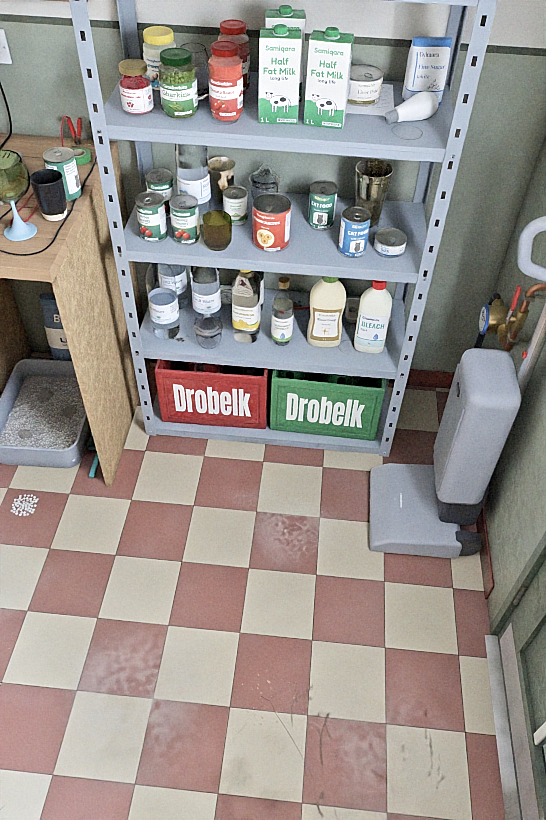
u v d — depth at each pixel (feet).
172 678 5.975
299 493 7.322
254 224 5.895
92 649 6.129
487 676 6.060
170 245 6.029
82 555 6.758
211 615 6.373
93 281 6.134
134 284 7.515
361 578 6.669
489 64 5.654
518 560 5.745
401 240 5.977
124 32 5.699
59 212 5.479
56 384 8.082
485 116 5.969
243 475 7.462
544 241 5.800
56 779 5.421
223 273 7.484
